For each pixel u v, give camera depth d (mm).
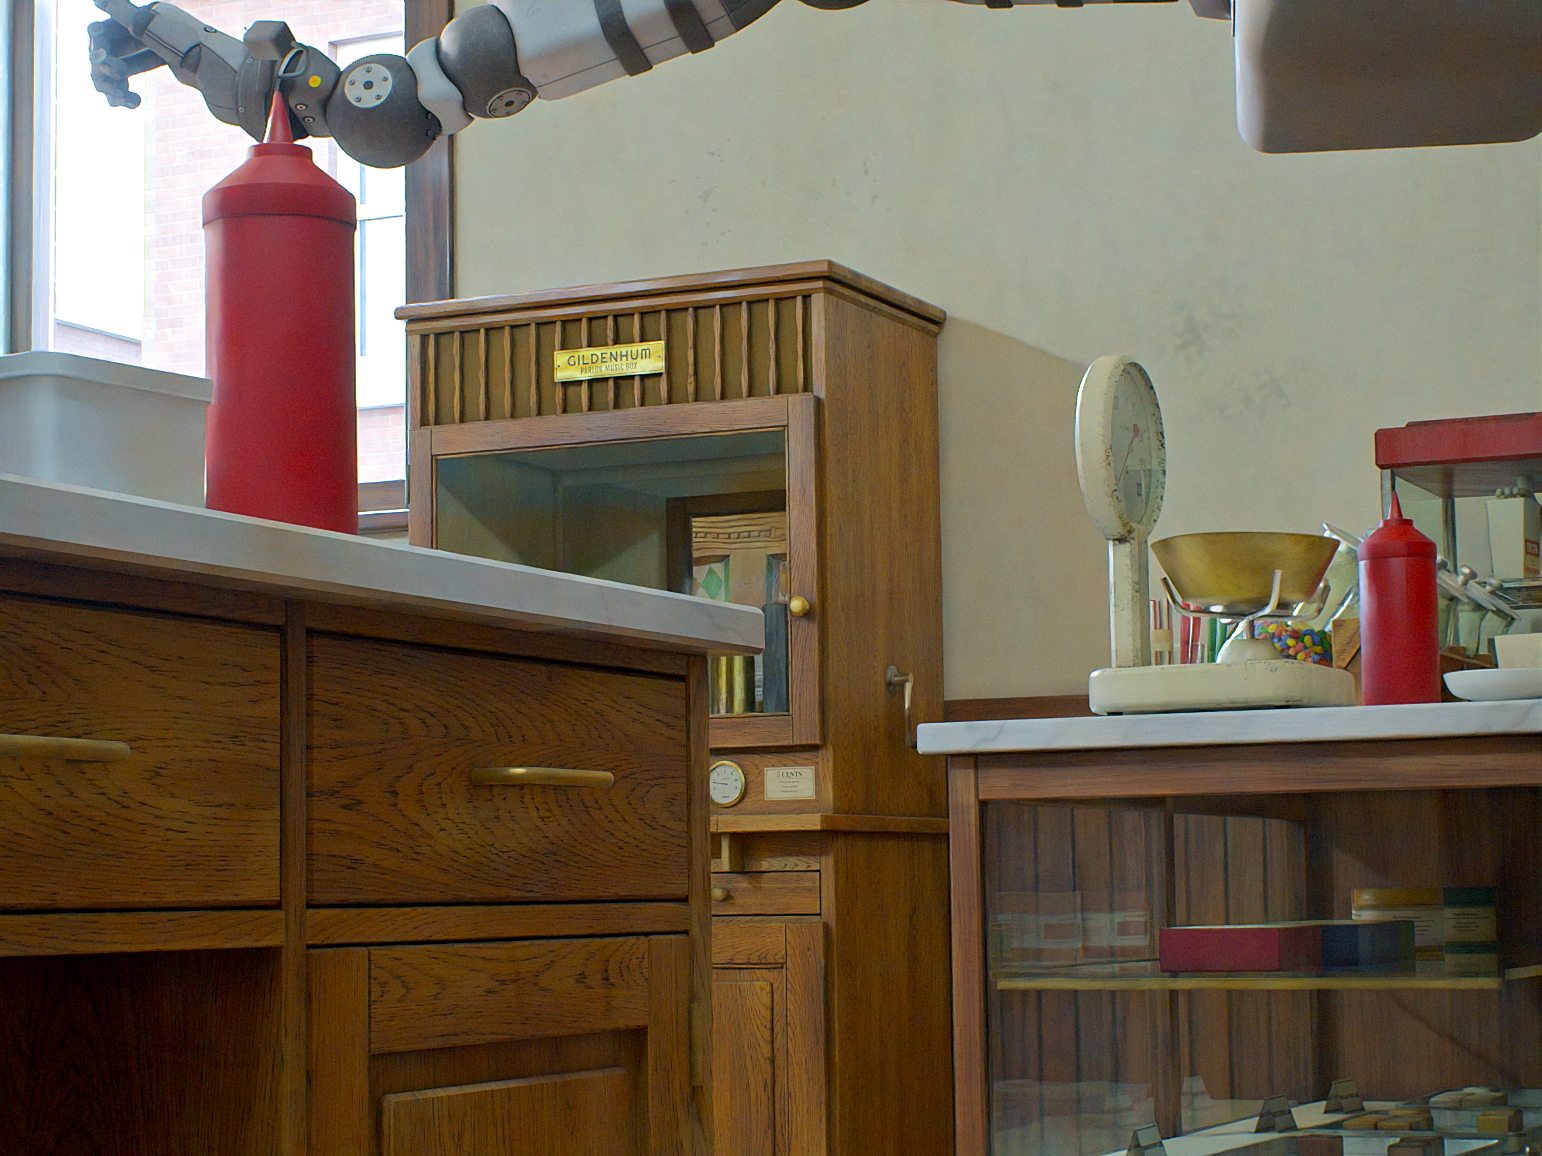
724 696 5271
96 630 1410
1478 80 1506
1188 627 3339
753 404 4888
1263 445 5061
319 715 1571
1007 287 5273
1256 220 5097
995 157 5302
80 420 1449
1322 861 4050
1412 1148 2970
